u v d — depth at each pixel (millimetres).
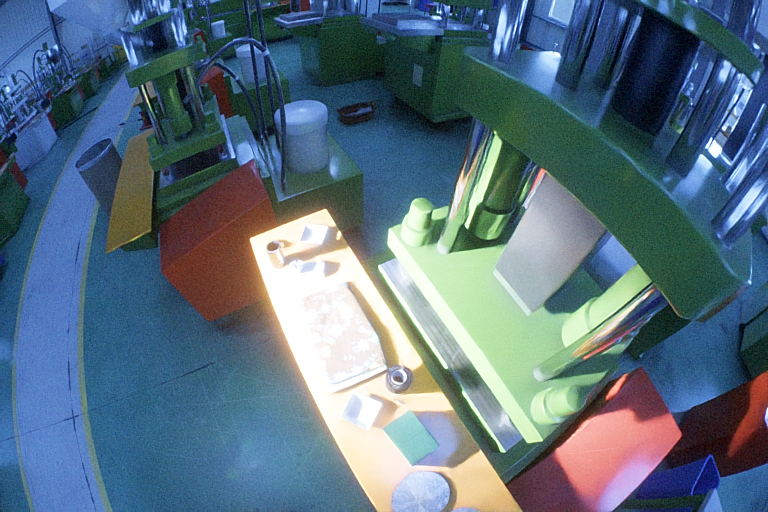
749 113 485
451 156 2613
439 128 2915
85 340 1420
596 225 332
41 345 1310
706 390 1222
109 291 1669
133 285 1716
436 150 2659
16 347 1224
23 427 869
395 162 2519
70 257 1827
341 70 3458
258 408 1342
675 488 660
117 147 2886
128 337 1488
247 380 1425
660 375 1377
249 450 1207
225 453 1180
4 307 1402
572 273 411
